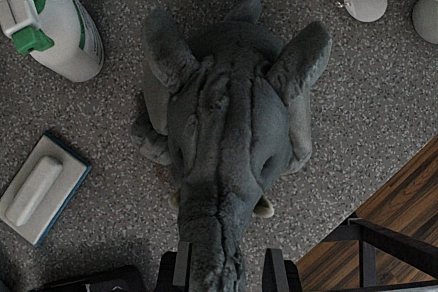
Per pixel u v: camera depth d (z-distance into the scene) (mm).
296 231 553
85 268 549
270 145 349
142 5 558
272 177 375
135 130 498
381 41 560
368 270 1243
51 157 523
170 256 233
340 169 555
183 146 352
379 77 559
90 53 491
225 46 416
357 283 1448
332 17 560
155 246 551
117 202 552
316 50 360
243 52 386
